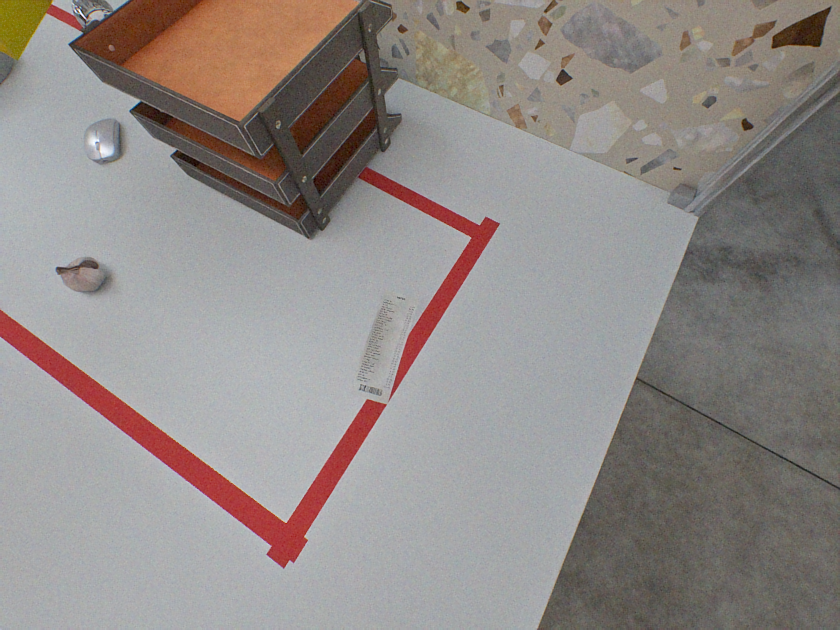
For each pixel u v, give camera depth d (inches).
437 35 25.11
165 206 25.43
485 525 18.23
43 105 29.08
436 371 21.07
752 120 19.55
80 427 20.07
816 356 53.69
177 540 18.08
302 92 17.63
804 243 60.68
